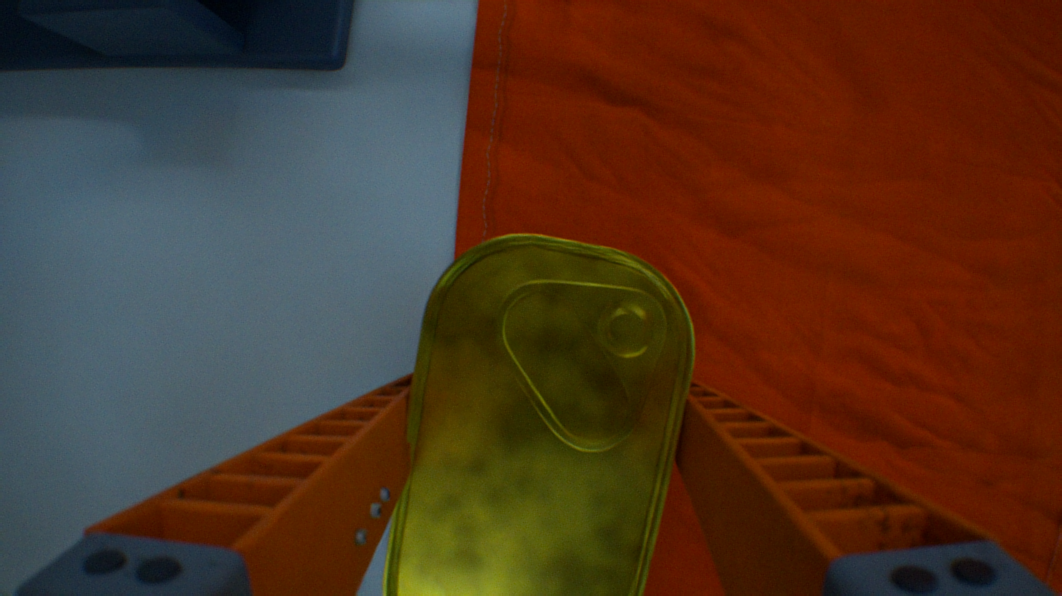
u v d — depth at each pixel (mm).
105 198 225
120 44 195
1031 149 204
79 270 227
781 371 212
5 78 227
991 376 208
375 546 109
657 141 212
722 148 211
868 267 209
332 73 218
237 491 82
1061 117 203
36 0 162
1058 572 209
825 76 208
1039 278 206
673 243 213
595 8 212
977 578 51
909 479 211
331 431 113
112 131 224
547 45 213
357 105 218
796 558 67
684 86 211
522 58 214
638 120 212
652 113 212
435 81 216
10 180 228
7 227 229
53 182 227
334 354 222
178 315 225
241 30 207
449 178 217
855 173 208
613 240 214
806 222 210
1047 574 209
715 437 106
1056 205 204
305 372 223
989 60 204
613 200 214
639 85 212
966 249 207
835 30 207
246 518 72
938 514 67
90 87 224
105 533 62
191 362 225
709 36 210
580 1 212
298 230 221
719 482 102
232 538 72
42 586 50
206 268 224
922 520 69
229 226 223
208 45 196
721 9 209
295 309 222
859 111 207
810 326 211
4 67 217
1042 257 205
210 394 225
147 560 56
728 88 210
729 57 210
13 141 227
